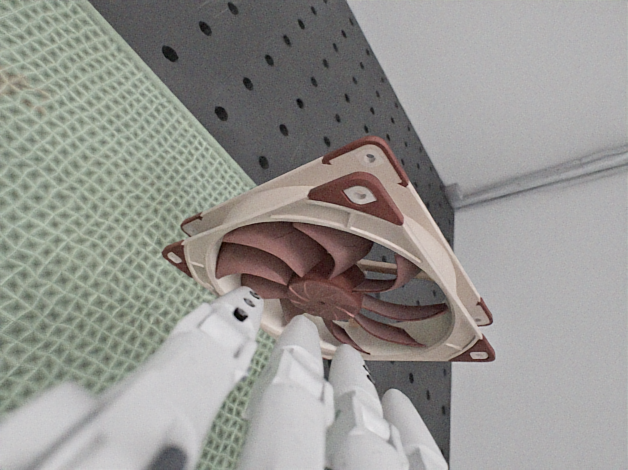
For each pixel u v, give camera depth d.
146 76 0.212
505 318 0.507
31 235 0.149
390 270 0.177
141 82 0.208
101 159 0.179
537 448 0.387
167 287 0.191
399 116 0.582
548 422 0.396
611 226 0.504
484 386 0.462
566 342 0.439
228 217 0.167
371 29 0.530
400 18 0.508
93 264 0.165
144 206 0.192
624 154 0.537
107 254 0.171
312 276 0.171
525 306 0.501
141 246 0.185
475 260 0.608
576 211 0.554
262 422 0.053
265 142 0.291
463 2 0.472
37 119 0.161
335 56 0.438
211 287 0.209
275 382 0.063
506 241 0.595
